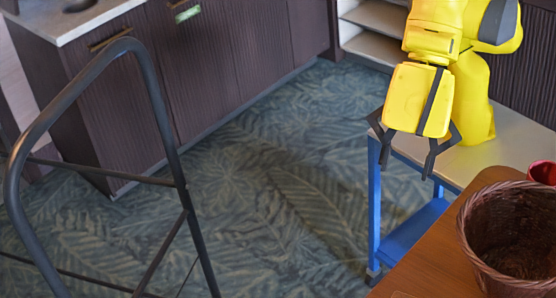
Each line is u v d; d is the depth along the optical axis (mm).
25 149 910
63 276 2331
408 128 862
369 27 3026
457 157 1549
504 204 1048
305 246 2327
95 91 2260
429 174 876
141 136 2534
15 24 2293
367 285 2143
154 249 2401
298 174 2658
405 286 1051
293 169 2688
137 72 2379
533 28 2302
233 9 2633
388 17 3087
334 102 3051
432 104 844
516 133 1596
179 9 2408
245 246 2363
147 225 2514
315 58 3356
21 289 2293
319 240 2343
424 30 810
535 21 2274
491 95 2664
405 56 3105
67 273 2060
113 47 1118
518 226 1058
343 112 2976
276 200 2546
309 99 3096
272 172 2688
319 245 2323
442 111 846
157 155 2648
